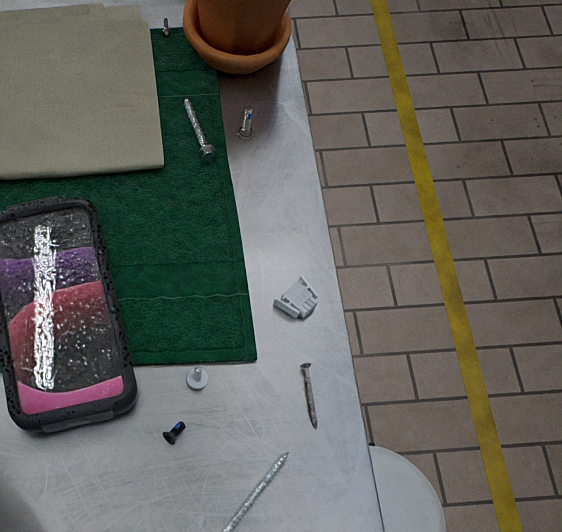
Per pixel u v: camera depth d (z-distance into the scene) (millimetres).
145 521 374
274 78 489
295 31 1670
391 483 863
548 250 1445
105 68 481
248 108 446
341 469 385
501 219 1473
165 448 389
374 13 1693
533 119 1573
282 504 378
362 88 1605
